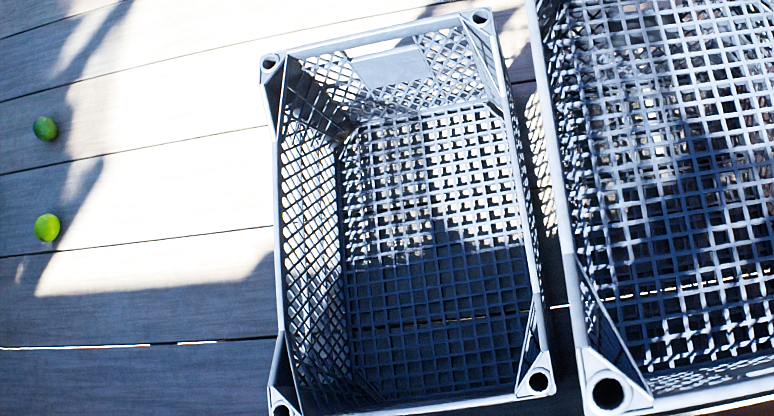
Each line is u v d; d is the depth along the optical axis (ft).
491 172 3.524
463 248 3.334
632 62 2.597
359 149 3.600
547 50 2.959
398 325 3.289
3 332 3.355
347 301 3.266
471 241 3.368
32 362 3.269
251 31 4.031
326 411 2.418
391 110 3.717
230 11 4.115
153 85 3.950
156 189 3.654
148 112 3.873
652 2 2.715
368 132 3.629
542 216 3.409
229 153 3.702
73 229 3.597
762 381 1.249
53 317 3.377
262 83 2.736
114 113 3.899
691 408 2.973
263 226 3.542
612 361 1.915
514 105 3.465
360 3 4.028
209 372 3.204
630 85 3.650
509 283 3.287
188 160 3.710
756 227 3.288
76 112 3.938
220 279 3.405
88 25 4.231
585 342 1.322
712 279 3.215
